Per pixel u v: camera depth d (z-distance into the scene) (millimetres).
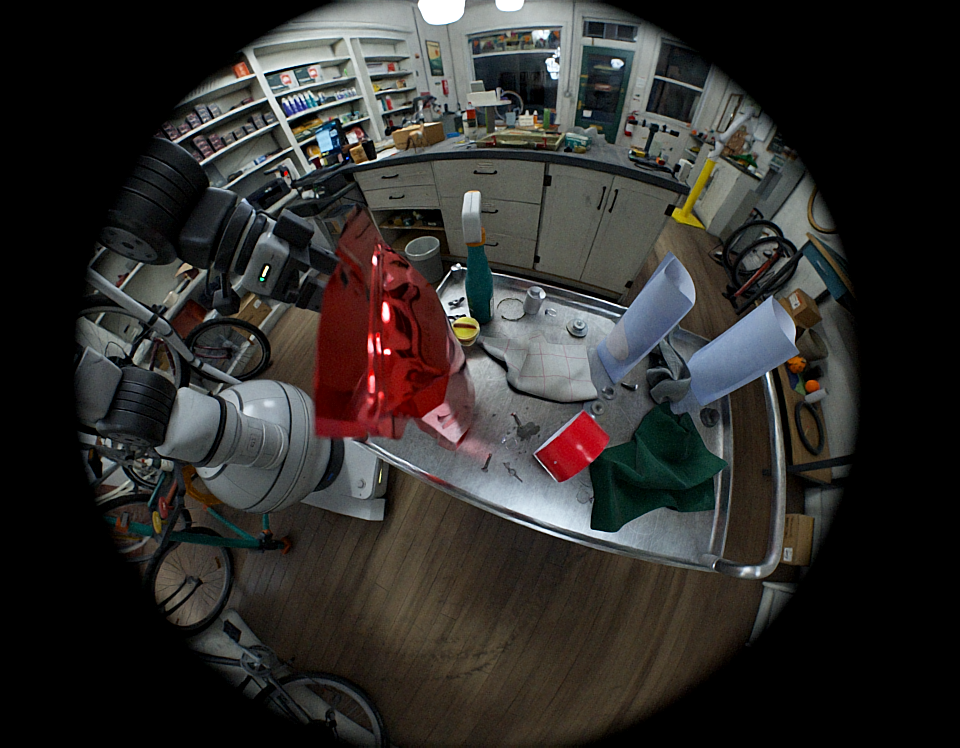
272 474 501
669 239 1729
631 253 1025
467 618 701
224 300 163
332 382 74
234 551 853
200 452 290
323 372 71
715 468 225
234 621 584
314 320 1667
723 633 388
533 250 1326
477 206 246
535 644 606
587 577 726
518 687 498
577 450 224
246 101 721
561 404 342
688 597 558
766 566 108
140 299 798
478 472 311
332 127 1015
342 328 90
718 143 1058
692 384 315
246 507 466
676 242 1702
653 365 350
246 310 1474
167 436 231
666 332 214
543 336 402
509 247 1382
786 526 485
